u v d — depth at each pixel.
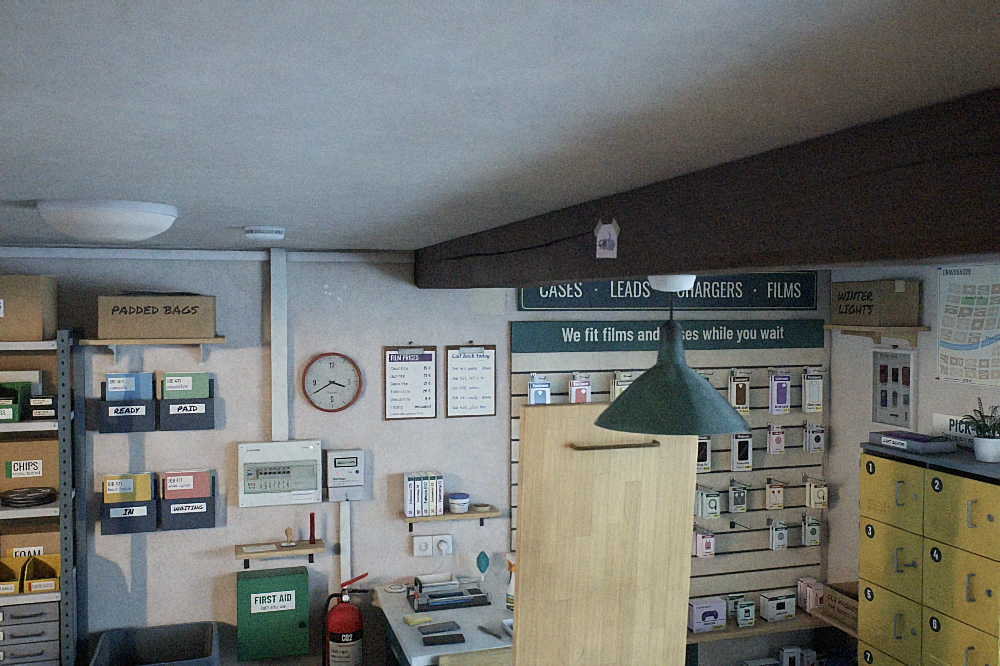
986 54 0.809
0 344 3.046
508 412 3.996
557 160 1.413
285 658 3.737
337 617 3.617
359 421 3.799
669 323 1.817
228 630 3.664
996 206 0.929
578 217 2.045
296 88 0.937
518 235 2.467
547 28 0.732
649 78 0.895
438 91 0.950
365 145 1.278
